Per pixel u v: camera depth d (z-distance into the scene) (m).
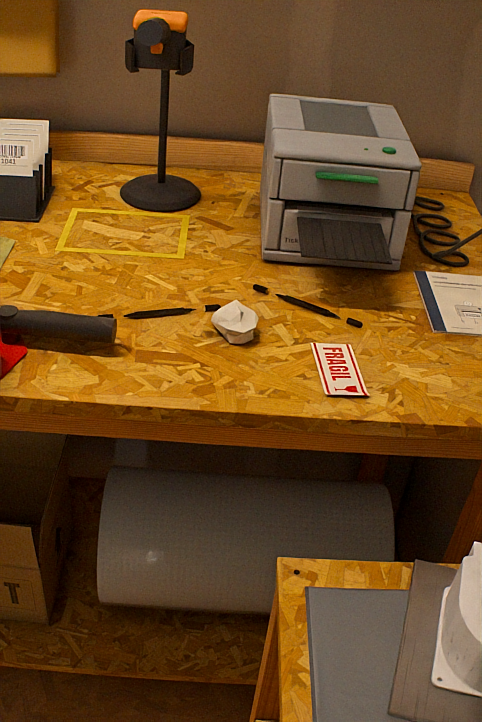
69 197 1.195
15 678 1.489
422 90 1.250
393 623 0.810
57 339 0.900
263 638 1.413
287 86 1.252
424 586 0.841
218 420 0.831
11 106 1.274
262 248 1.071
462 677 0.737
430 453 0.920
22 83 1.250
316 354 0.914
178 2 1.169
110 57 1.224
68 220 1.134
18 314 0.863
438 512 1.547
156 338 0.917
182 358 0.890
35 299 0.963
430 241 1.163
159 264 1.052
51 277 1.006
